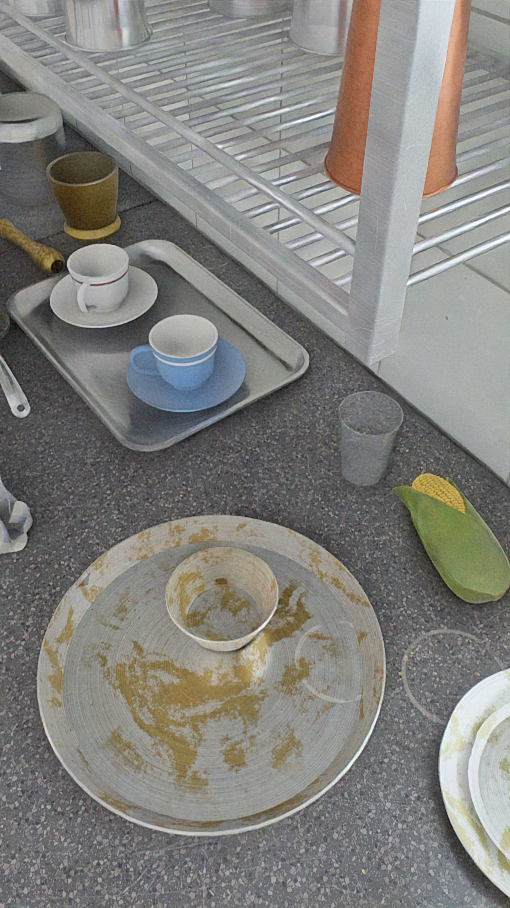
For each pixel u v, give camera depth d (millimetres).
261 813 543
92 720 593
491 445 756
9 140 1055
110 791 552
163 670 622
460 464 779
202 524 706
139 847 532
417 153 269
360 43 361
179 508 741
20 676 621
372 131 269
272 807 549
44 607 665
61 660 625
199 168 428
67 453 791
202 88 504
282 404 840
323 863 525
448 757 563
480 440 767
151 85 1019
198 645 638
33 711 600
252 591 664
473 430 769
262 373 874
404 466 777
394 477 767
